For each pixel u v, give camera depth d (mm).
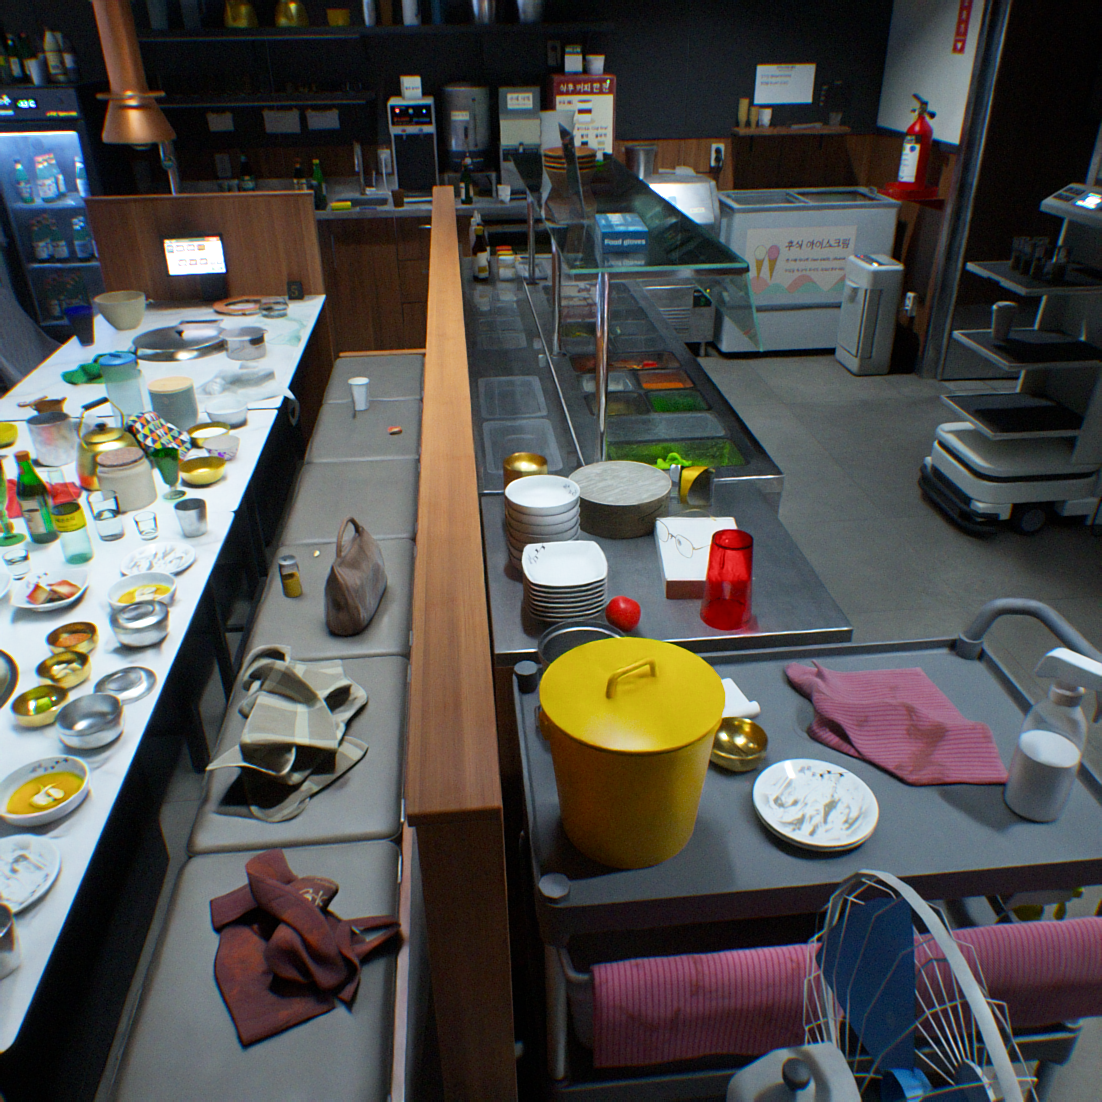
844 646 1532
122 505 2312
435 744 924
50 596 1941
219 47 5122
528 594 1594
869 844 1194
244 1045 1408
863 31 5398
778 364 5528
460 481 1451
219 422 2725
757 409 4900
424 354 4336
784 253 5326
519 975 1980
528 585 1582
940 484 3798
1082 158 4693
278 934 1477
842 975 881
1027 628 3124
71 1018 1686
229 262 4060
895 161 5441
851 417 4784
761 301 5447
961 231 4888
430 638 1083
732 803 1259
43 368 3309
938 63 4903
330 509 2952
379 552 2462
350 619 2292
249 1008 1451
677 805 1118
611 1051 1124
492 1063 1037
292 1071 1370
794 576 1757
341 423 3580
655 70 5388
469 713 965
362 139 5402
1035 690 2838
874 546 3620
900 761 1311
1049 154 4680
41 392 3091
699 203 5283
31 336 3920
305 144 5385
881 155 5612
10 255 4957
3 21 4969
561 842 1204
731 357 5654
